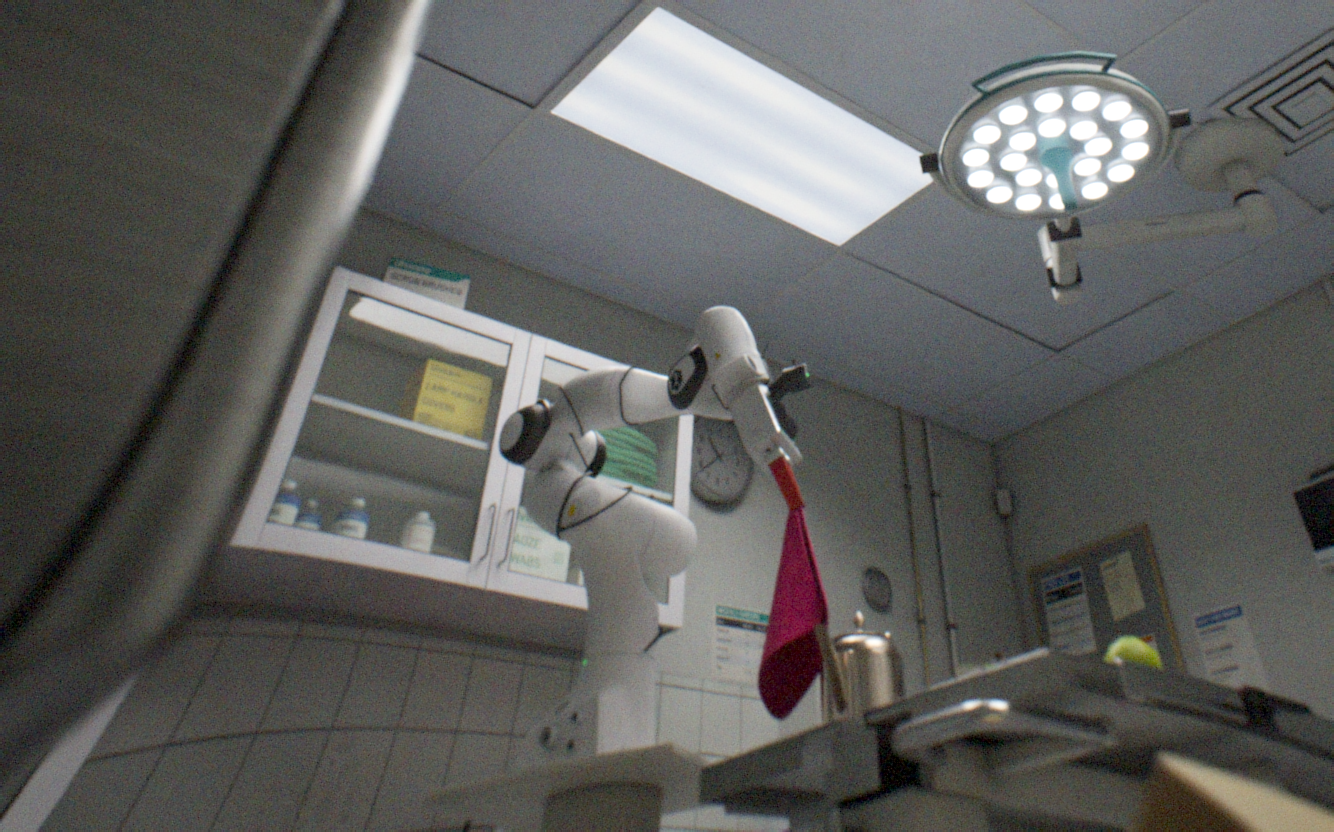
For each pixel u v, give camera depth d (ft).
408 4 0.895
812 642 4.452
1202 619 11.472
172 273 0.627
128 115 0.666
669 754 4.044
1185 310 12.724
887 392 13.784
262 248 0.676
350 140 0.773
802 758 3.798
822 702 4.039
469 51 8.940
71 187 0.618
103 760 6.997
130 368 0.583
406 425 8.230
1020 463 14.487
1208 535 11.897
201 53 0.729
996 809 3.750
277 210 0.699
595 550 4.993
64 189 0.615
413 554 7.646
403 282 9.335
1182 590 11.810
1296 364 12.101
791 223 10.938
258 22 0.778
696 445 11.173
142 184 0.646
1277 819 1.302
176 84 0.702
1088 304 12.550
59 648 0.516
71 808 6.888
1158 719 3.669
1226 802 1.281
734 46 9.015
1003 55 9.327
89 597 0.527
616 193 10.406
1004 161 7.152
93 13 0.691
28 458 0.539
